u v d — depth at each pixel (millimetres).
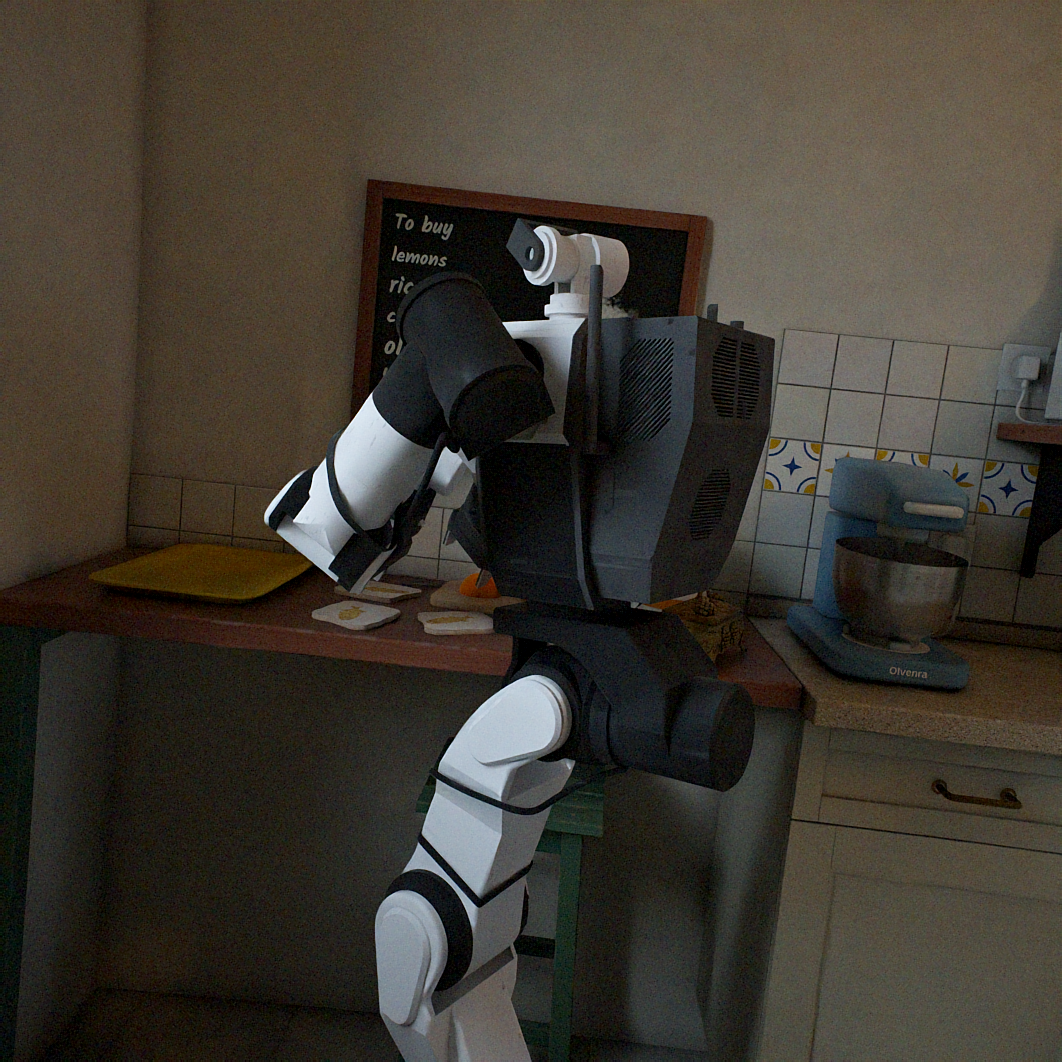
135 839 1921
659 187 1742
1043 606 1819
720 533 1060
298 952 1945
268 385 1801
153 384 1805
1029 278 1751
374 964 1946
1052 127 1718
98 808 1858
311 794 1903
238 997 1960
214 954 1949
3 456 1414
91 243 1600
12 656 1439
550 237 1048
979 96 1713
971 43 1703
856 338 1762
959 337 1766
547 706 1034
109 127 1625
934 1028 1423
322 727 1885
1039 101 1713
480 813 1137
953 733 1324
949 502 1401
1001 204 1736
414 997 1152
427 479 927
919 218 1741
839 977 1420
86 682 1746
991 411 1775
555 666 1066
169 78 1735
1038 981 1411
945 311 1761
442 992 1210
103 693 1818
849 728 1327
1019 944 1404
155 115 1743
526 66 1720
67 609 1387
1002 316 1760
